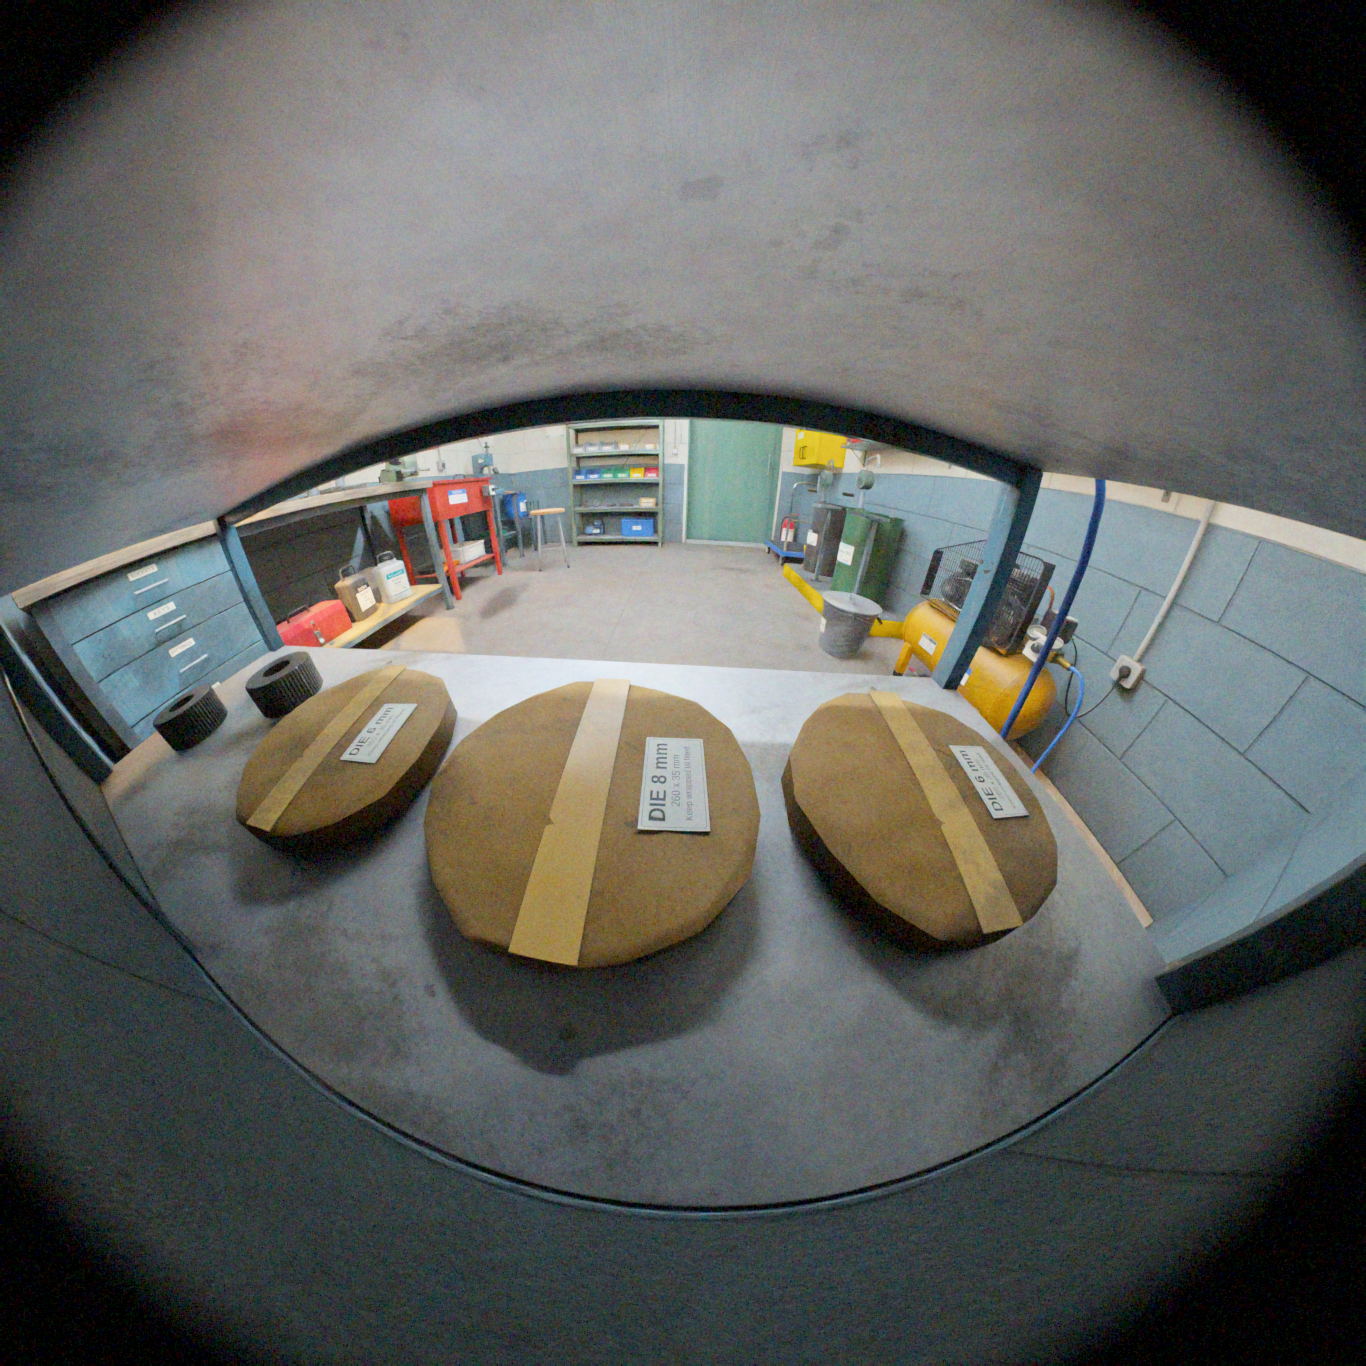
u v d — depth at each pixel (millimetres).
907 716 290
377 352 101
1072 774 603
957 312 63
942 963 124
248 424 106
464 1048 98
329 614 1175
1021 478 226
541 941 134
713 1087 91
